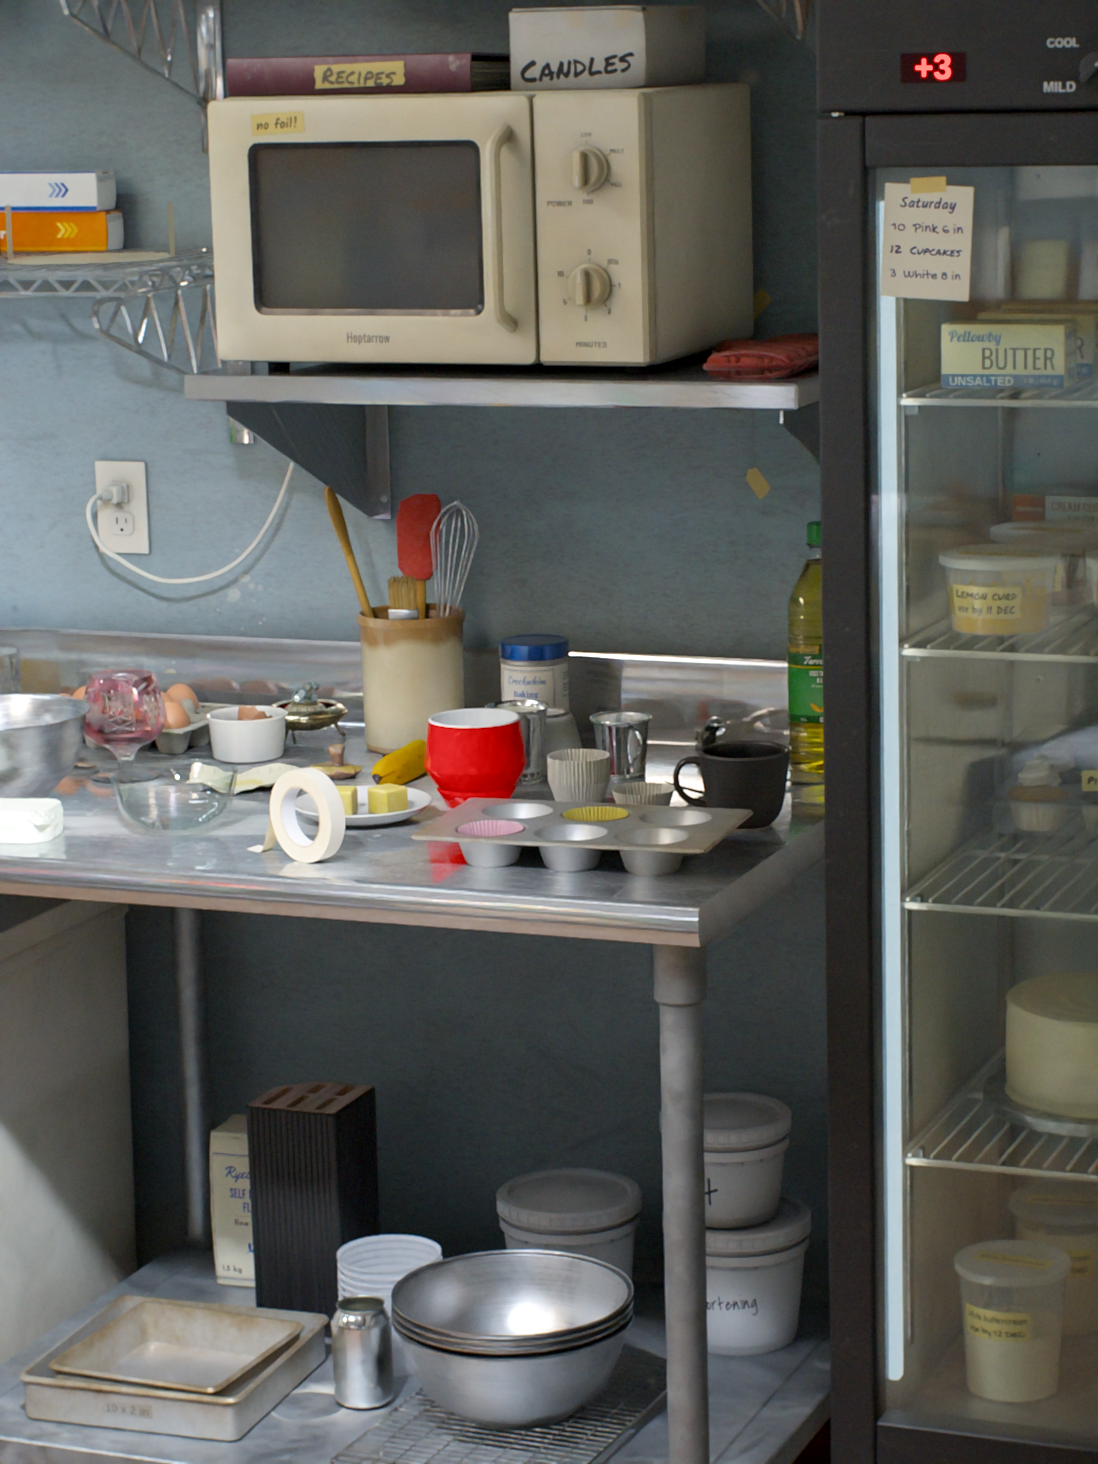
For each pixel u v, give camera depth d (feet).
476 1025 14.239
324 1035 14.513
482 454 13.751
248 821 12.338
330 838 11.591
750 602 13.451
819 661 12.799
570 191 11.956
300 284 12.433
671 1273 11.439
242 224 12.440
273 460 14.097
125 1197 14.511
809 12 12.926
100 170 13.947
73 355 14.347
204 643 14.208
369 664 13.374
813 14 12.483
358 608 14.081
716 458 13.392
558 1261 12.784
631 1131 14.069
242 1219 13.897
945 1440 11.507
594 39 12.119
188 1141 14.431
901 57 10.685
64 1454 12.451
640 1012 13.954
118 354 14.268
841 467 11.007
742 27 13.031
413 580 13.226
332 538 14.065
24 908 13.952
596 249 11.961
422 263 12.243
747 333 12.905
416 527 13.618
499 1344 12.011
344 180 12.294
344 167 12.284
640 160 11.846
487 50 13.424
